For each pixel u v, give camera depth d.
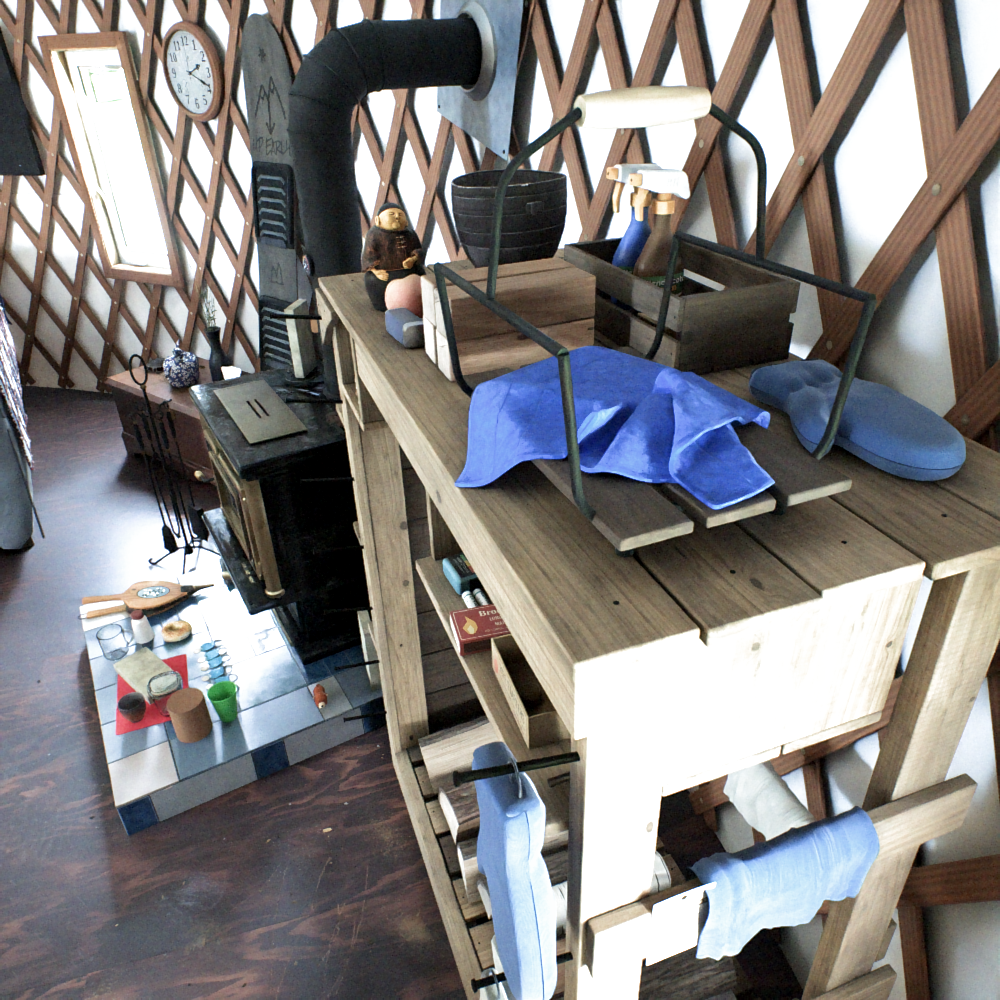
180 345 4.416
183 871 2.025
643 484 0.708
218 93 3.365
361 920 1.896
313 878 1.996
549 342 0.598
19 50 3.887
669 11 1.519
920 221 1.044
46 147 4.130
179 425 3.666
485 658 1.008
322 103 1.977
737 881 0.848
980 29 0.960
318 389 2.456
